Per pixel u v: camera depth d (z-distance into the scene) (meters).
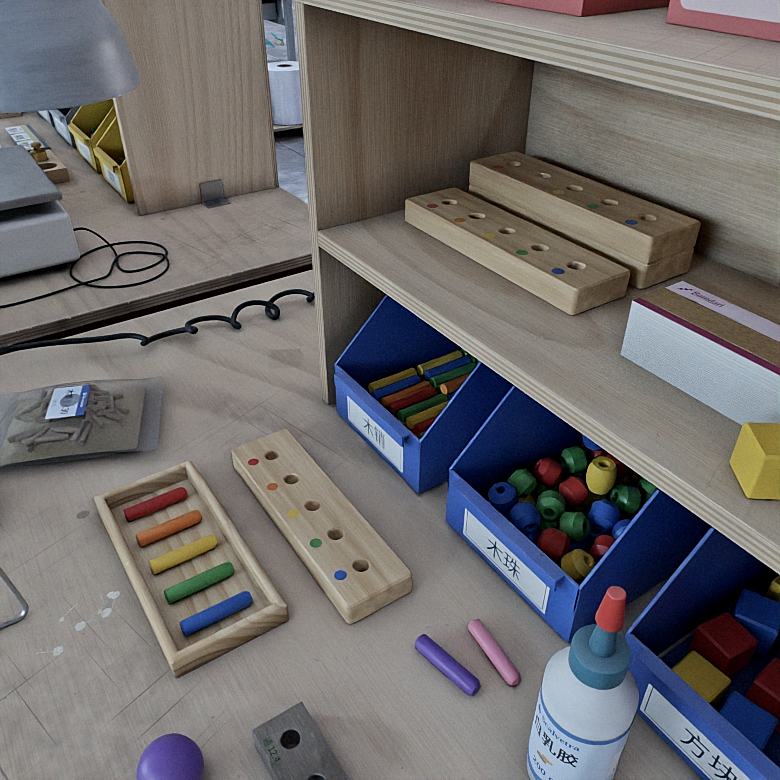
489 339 0.502
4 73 0.543
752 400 0.411
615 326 0.517
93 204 1.254
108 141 1.324
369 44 0.597
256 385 0.804
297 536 0.589
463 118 0.688
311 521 0.603
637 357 0.473
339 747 0.468
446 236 0.626
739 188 0.568
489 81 0.684
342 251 0.628
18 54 0.541
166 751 0.429
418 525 0.629
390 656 0.523
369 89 0.617
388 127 0.647
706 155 0.583
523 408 0.606
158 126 1.156
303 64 0.580
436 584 0.576
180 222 1.188
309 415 0.759
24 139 1.489
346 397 0.722
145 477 0.650
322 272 0.684
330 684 0.504
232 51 1.164
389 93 0.630
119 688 0.502
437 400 0.717
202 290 1.019
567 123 0.694
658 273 0.563
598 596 0.515
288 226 1.175
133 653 0.524
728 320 0.439
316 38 0.570
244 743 0.470
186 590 0.555
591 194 0.611
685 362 0.442
